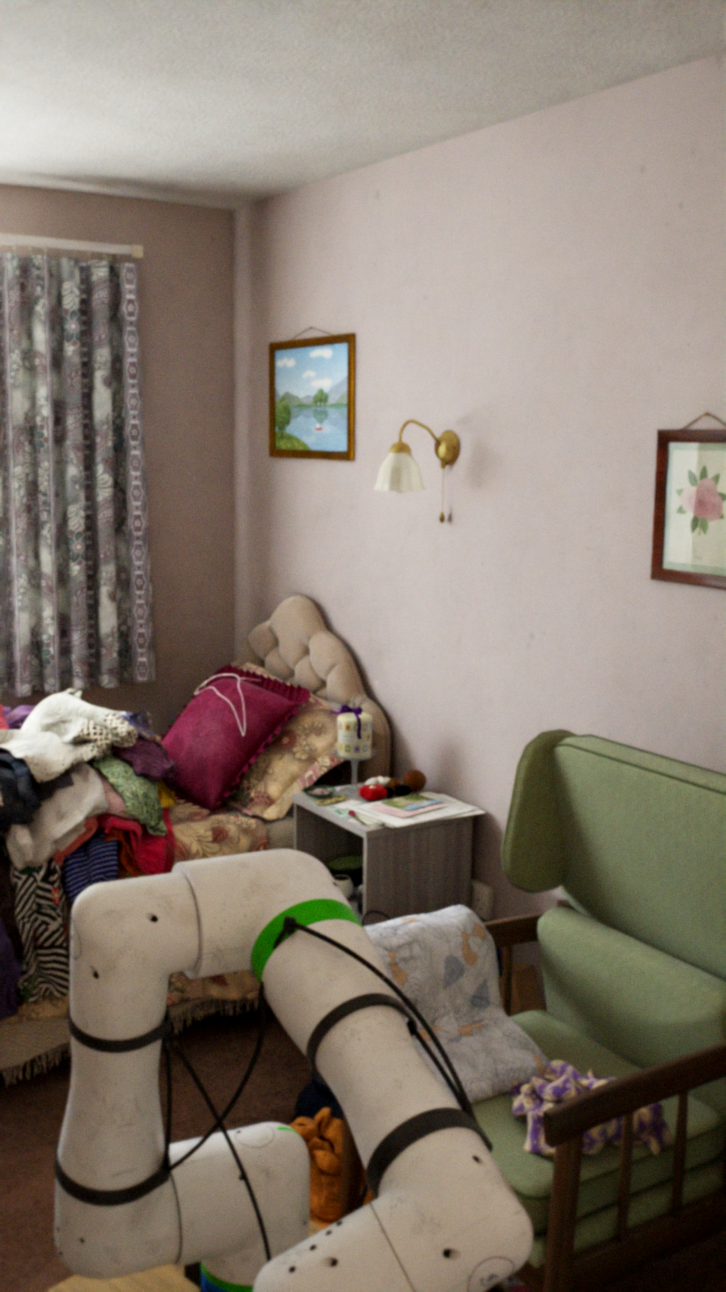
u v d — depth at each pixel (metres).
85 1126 1.355
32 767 3.187
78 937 1.275
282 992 1.244
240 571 4.519
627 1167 2.084
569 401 2.983
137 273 4.059
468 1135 1.078
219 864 1.338
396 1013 1.211
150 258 4.223
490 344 3.216
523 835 2.689
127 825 3.213
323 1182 2.751
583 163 2.878
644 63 2.601
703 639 2.686
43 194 4.002
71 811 3.157
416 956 2.498
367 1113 1.112
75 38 2.478
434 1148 1.056
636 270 2.765
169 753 3.827
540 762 2.682
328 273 3.853
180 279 4.292
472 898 3.431
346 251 3.757
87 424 4.121
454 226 3.304
